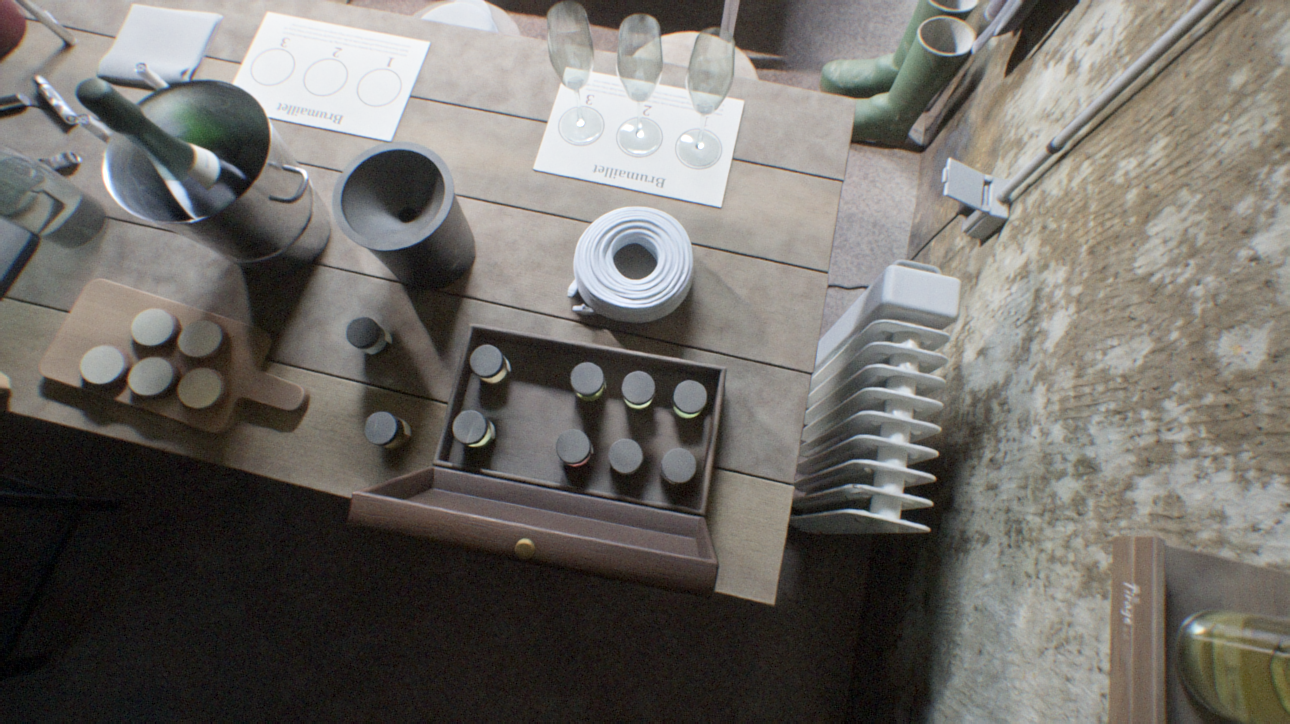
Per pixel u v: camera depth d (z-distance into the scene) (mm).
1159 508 697
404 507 574
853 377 1102
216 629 1482
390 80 988
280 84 989
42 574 1395
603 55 998
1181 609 520
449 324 876
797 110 964
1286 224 628
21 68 1006
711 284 887
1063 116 1088
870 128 1759
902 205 1764
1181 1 858
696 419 826
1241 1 755
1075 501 834
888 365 1115
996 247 1226
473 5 1366
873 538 1516
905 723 1147
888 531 992
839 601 1480
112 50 1003
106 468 1592
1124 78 895
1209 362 677
